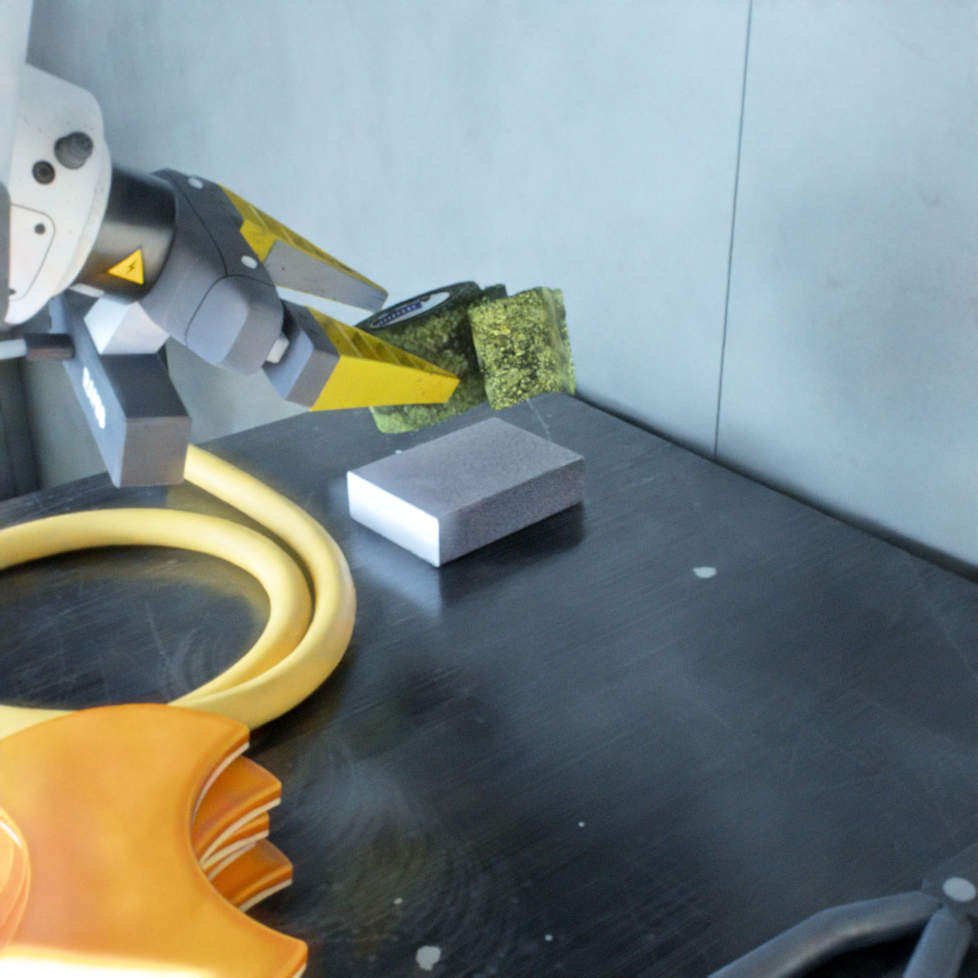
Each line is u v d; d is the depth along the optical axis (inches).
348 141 38.80
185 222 19.90
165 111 47.23
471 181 34.88
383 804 19.61
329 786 19.96
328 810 19.50
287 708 20.99
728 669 22.59
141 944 14.65
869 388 26.83
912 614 24.09
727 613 24.12
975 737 20.97
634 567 25.55
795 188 26.84
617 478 28.84
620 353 32.30
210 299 19.32
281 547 26.24
